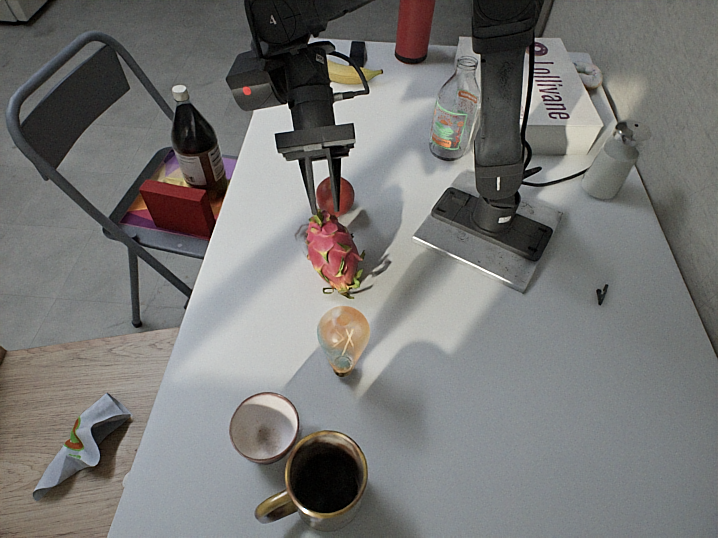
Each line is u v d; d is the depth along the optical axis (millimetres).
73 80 1065
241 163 889
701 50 808
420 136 945
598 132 874
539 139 888
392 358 651
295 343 663
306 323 682
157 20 2718
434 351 658
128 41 2574
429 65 1103
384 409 608
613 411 611
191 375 632
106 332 1505
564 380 636
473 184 844
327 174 874
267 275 733
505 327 683
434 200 837
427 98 1024
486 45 525
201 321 682
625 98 1036
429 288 723
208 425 592
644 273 746
